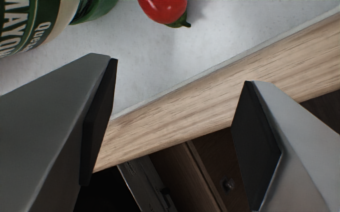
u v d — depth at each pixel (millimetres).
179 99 163
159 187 835
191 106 161
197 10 165
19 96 64
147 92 198
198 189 926
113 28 196
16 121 56
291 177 63
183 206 977
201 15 165
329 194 52
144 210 783
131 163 797
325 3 136
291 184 62
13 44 139
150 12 156
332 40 120
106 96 80
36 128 55
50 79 73
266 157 70
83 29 208
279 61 132
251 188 76
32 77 251
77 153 66
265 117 79
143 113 179
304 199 57
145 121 179
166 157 949
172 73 185
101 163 210
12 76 264
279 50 132
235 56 161
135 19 186
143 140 184
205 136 932
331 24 119
